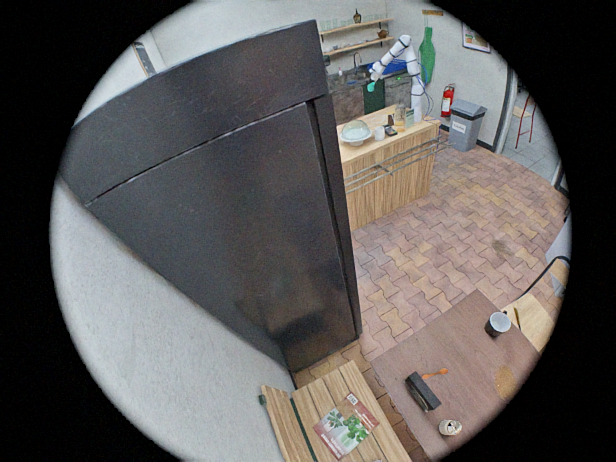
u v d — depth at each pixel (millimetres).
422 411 819
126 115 361
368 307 1913
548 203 2143
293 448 839
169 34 2406
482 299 1053
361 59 3305
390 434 988
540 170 2492
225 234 619
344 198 720
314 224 738
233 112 441
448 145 1913
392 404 1411
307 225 728
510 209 2227
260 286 824
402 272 2058
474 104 2617
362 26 3272
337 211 744
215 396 613
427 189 2583
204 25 2520
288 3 2713
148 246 542
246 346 1081
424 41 2947
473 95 2766
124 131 375
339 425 1062
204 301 752
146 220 500
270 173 561
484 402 769
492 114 2652
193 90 386
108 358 344
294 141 534
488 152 2935
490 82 2436
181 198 506
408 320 1766
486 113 2726
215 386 643
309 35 402
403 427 1303
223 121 444
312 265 875
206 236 598
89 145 357
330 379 1228
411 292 1914
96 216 441
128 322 444
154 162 434
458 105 2762
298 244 767
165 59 2588
